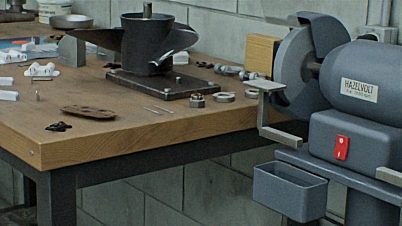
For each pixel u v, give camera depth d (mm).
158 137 1250
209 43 1879
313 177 1123
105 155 1188
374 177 1061
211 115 1316
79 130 1178
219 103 1380
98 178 1206
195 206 2037
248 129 1405
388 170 1020
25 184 2764
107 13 2263
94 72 1616
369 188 1043
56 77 1554
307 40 1227
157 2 2039
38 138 1128
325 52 1236
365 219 1149
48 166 1124
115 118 1254
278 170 1184
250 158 1816
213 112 1319
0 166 3171
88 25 2191
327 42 1233
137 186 2271
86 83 1508
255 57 1644
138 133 1221
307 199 1074
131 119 1251
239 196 1874
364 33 1415
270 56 1605
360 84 1085
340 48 1148
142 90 1441
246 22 1753
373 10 1446
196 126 1300
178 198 2098
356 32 1490
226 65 1628
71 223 1191
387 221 1147
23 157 1161
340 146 1095
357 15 1481
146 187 2230
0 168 3174
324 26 1219
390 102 1048
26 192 2768
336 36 1244
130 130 1208
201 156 1343
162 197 2166
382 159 1044
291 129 1484
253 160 1808
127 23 1474
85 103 1347
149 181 2211
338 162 1112
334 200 1607
